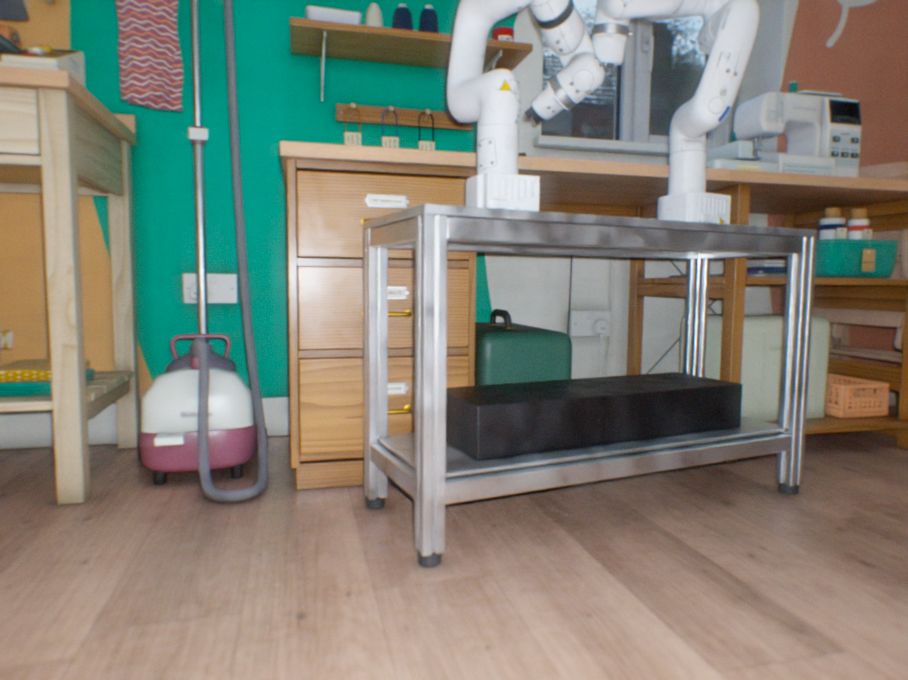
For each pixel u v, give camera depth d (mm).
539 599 932
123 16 1522
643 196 1834
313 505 1316
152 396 1421
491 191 1128
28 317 1727
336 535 1161
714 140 2464
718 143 2470
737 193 1599
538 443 1179
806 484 1486
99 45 1713
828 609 910
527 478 1100
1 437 1723
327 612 889
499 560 1062
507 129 1167
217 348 1855
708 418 1363
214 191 1816
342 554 1080
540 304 2095
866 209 1821
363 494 1387
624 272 2161
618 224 1137
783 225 2262
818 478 1533
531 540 1146
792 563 1061
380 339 1271
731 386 1385
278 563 1043
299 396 1352
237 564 1038
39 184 1651
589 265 2126
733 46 1259
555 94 1339
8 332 1567
